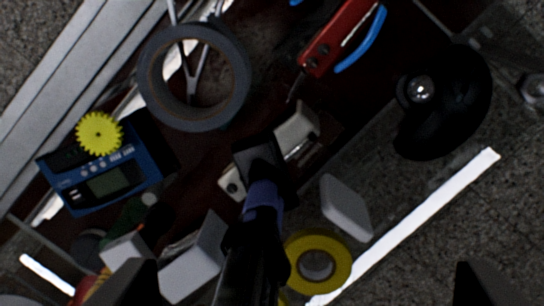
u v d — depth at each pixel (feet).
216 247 1.781
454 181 5.149
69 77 1.849
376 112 3.424
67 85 1.860
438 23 3.199
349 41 2.241
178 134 3.572
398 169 5.144
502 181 5.116
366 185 5.228
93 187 1.866
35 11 4.833
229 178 2.470
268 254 1.281
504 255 5.401
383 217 5.340
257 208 1.491
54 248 3.968
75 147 1.809
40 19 4.856
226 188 2.440
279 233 1.487
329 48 2.212
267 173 1.737
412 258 5.486
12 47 4.969
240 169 1.801
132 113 1.832
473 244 5.380
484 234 5.332
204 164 3.638
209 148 3.593
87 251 3.728
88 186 1.866
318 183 5.255
